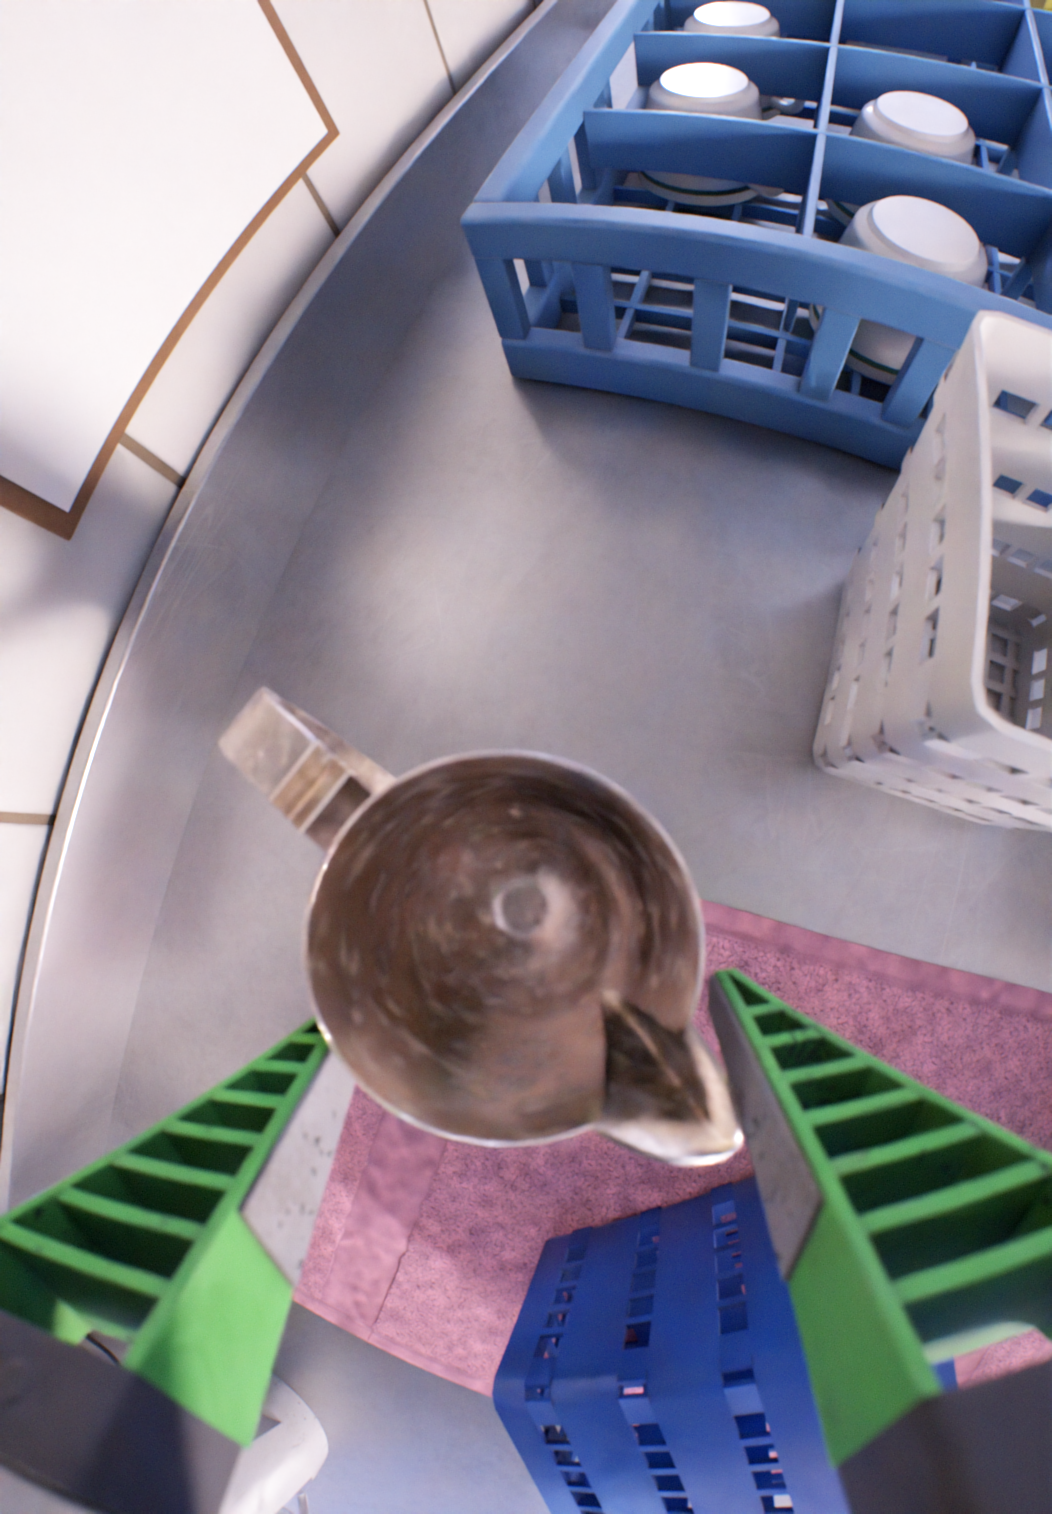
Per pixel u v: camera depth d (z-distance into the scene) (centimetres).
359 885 11.2
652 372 22.3
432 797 11.4
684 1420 9.7
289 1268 6.1
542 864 16.2
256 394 21.7
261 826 27.0
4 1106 21.8
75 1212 5.4
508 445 26.0
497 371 26.8
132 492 20.0
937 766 12.3
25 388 12.9
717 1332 11.3
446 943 15.2
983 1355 13.7
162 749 25.1
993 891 17.9
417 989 13.1
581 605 24.1
